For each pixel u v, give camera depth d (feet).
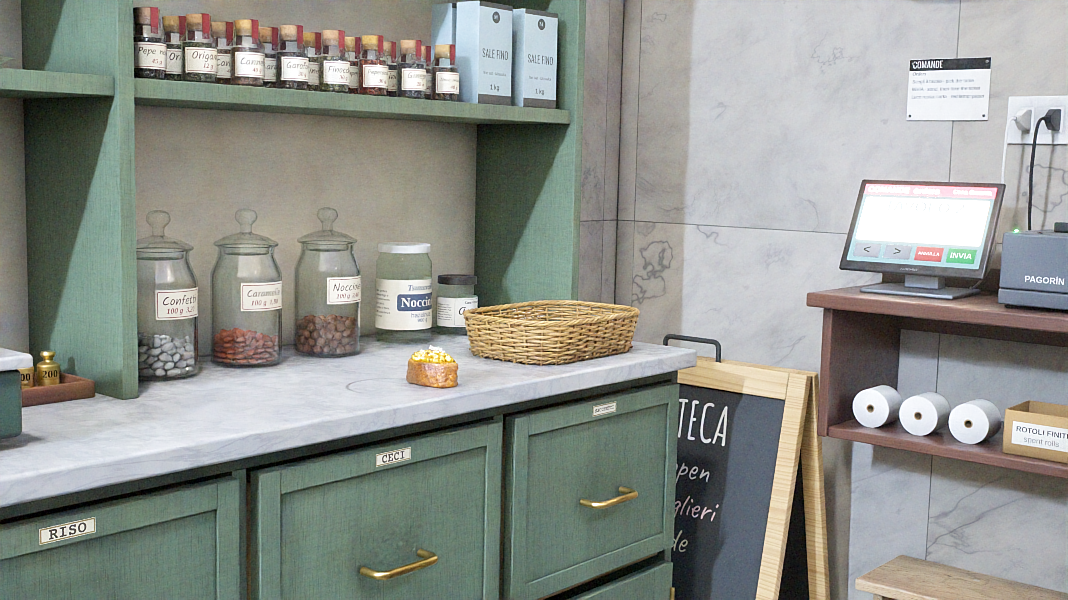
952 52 7.244
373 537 5.139
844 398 7.057
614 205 8.871
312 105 5.705
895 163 7.520
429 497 5.374
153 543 4.328
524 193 7.421
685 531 7.545
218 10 6.135
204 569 4.503
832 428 6.910
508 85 6.778
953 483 7.432
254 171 6.391
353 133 6.878
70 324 5.293
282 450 4.791
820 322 7.924
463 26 6.615
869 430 6.855
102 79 4.893
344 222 6.888
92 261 5.141
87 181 5.120
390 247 6.683
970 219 6.704
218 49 5.583
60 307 5.337
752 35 8.091
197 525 4.462
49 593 4.043
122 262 5.006
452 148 7.487
